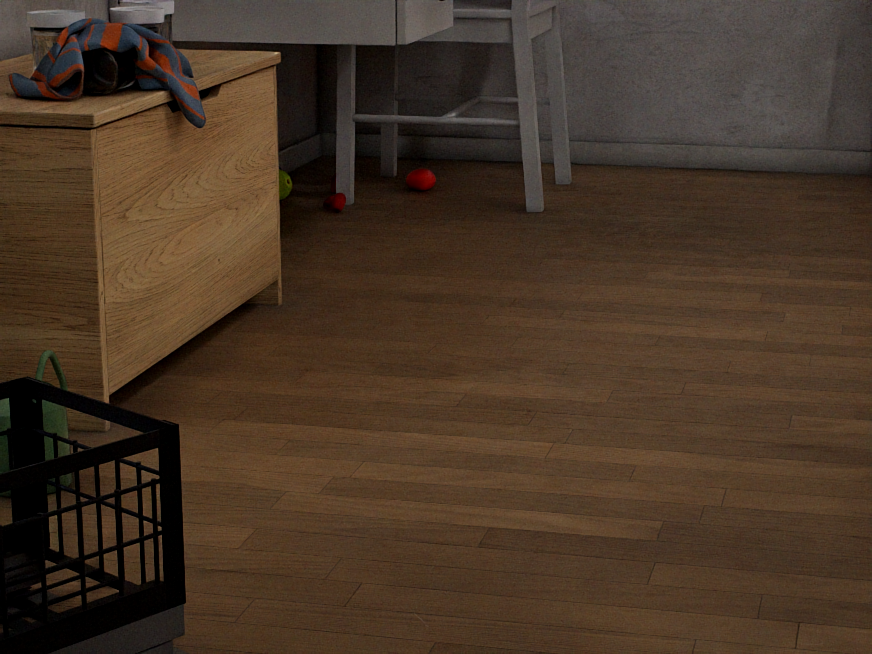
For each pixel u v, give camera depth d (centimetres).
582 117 491.4
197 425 273.4
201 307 304.8
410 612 206.9
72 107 264.3
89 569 202.8
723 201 442.5
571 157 493.4
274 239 338.9
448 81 497.5
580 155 492.7
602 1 482.9
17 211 264.9
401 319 333.8
